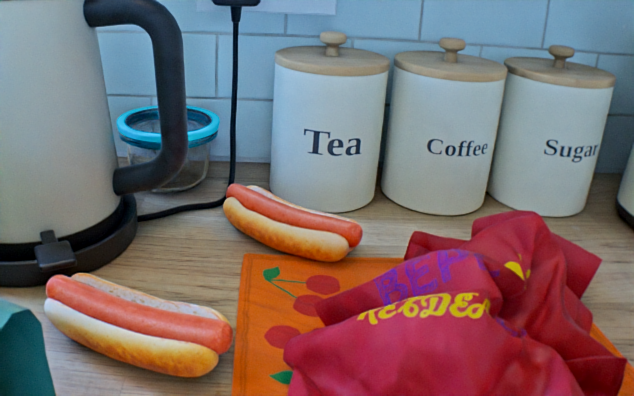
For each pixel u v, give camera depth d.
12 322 0.199
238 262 0.429
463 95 0.463
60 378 0.301
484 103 0.467
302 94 0.484
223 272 0.415
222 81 0.609
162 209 0.515
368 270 0.415
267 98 0.612
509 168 0.512
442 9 0.565
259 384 0.299
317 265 0.423
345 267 0.420
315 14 0.545
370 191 0.523
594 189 0.558
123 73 0.615
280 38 0.589
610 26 0.553
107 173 0.428
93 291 0.327
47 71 0.370
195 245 0.453
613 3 0.544
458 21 0.567
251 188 0.485
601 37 0.558
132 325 0.310
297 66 0.480
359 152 0.494
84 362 0.315
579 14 0.552
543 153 0.482
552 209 0.492
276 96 0.518
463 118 0.470
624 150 0.597
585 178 0.485
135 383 0.300
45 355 0.203
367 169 0.507
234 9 0.530
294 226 0.423
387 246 0.451
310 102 0.482
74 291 0.327
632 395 0.277
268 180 0.583
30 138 0.372
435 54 0.538
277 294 0.385
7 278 0.381
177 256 0.436
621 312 0.351
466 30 0.570
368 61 0.490
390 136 0.531
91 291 0.327
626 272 0.400
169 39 0.396
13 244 0.385
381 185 0.559
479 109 0.468
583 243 0.446
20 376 0.209
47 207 0.387
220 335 0.288
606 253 0.429
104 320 0.318
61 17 0.373
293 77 0.487
